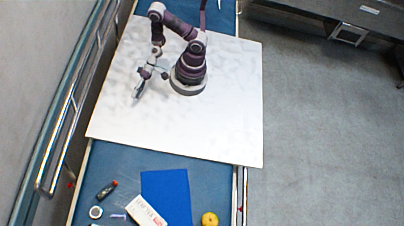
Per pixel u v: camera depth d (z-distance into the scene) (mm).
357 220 1961
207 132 1177
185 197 1034
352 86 2681
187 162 1110
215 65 1372
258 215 1843
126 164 1054
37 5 744
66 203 1321
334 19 2153
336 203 2000
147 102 1190
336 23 2205
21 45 703
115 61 1264
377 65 2957
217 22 1563
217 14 1600
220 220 1021
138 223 899
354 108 2533
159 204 1002
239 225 1784
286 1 2032
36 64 812
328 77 2666
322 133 2303
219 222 1017
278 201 1922
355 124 2435
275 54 2665
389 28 2130
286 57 2677
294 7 2076
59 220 1238
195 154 1115
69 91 868
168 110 1191
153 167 1071
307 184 2034
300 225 1862
